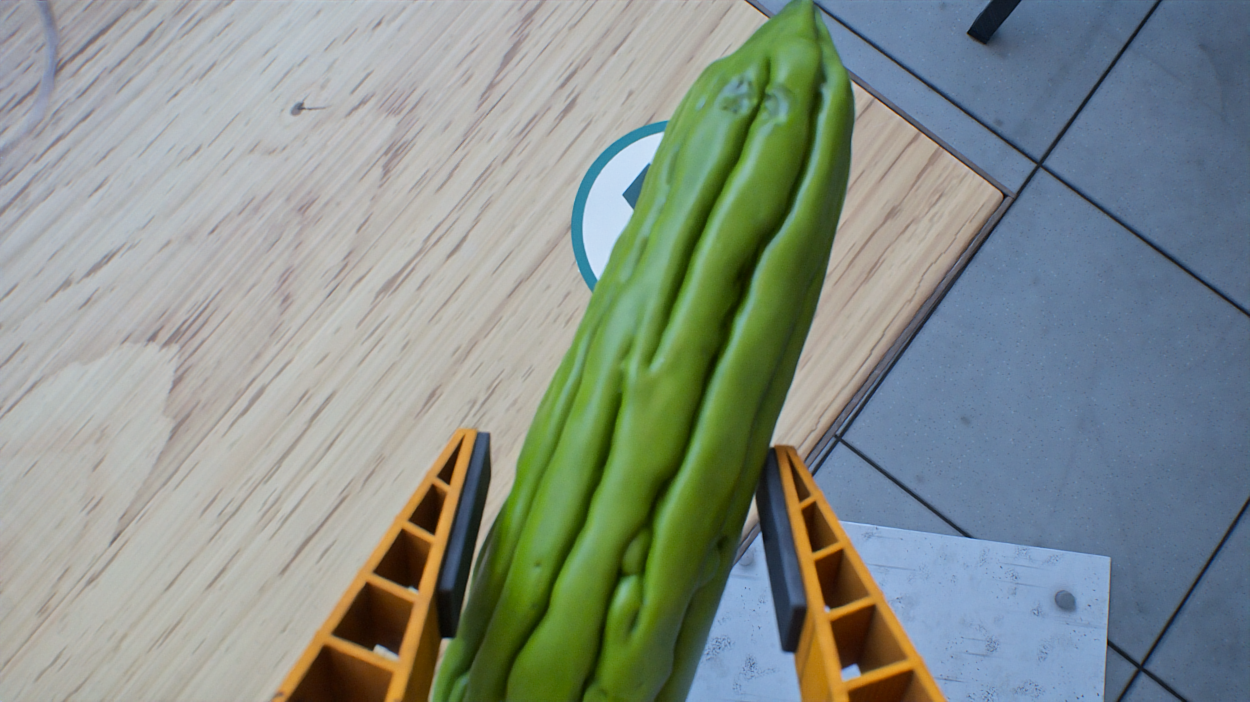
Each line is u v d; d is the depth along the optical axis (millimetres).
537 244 212
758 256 120
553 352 209
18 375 205
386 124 216
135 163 213
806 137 122
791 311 122
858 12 997
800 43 125
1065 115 984
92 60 217
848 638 107
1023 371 941
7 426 204
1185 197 973
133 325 208
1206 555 917
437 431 205
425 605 100
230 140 215
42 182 212
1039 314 951
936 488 922
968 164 218
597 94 218
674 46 220
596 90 218
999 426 932
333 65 218
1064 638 890
